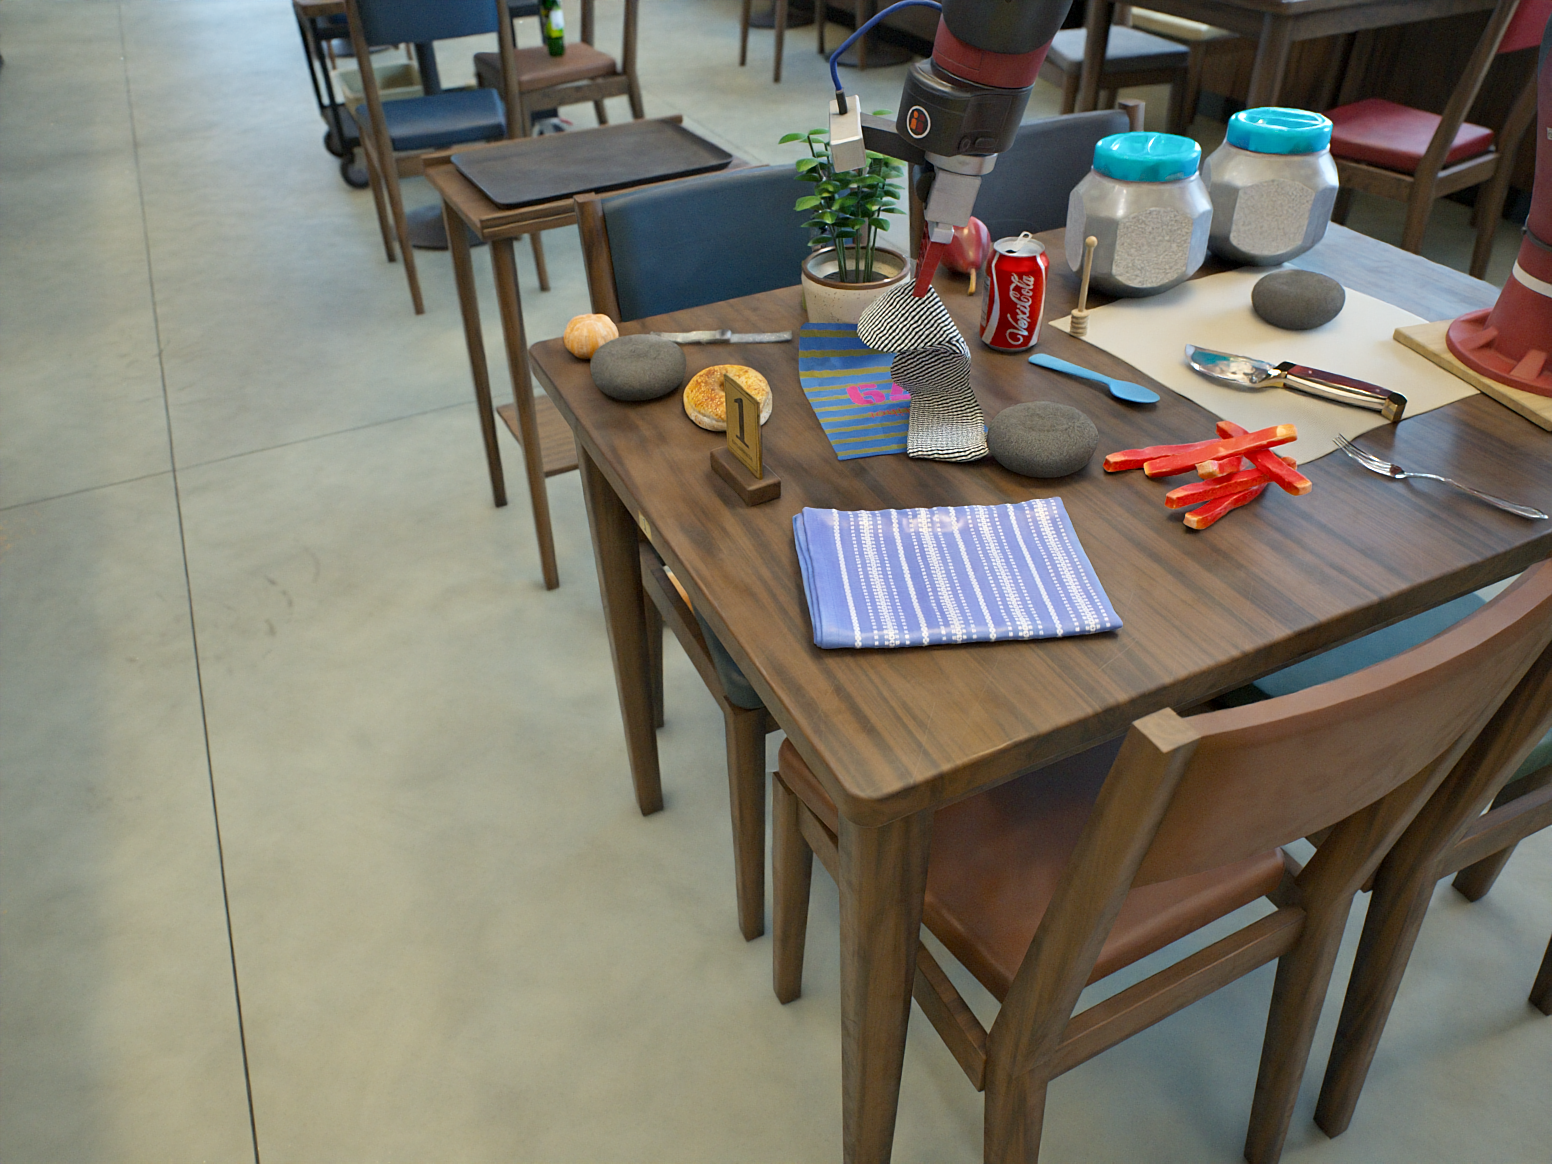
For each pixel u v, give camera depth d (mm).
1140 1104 1342
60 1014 1471
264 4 6903
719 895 1595
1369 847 972
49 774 1813
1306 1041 1158
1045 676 828
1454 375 1179
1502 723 948
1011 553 932
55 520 2402
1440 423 1103
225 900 1611
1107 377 1173
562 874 1631
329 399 2806
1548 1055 1378
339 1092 1378
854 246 1238
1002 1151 986
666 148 2026
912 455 1070
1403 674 671
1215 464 944
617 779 1775
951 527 961
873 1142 1124
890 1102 1089
